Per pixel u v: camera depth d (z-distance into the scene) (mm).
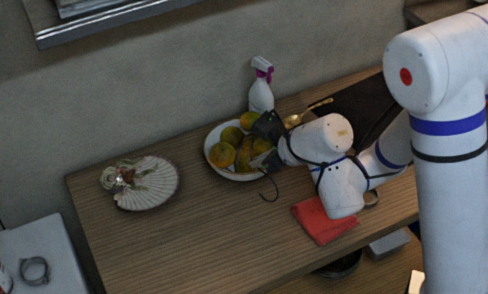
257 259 1523
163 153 1811
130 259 1529
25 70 1448
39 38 1008
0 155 1587
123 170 1719
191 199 1675
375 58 2097
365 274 2239
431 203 943
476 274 983
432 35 815
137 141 1814
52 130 1621
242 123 1721
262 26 1739
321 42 1907
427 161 907
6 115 1509
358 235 1571
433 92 810
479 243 957
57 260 1564
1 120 1512
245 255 1533
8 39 1365
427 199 948
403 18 2019
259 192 1689
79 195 1694
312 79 2011
